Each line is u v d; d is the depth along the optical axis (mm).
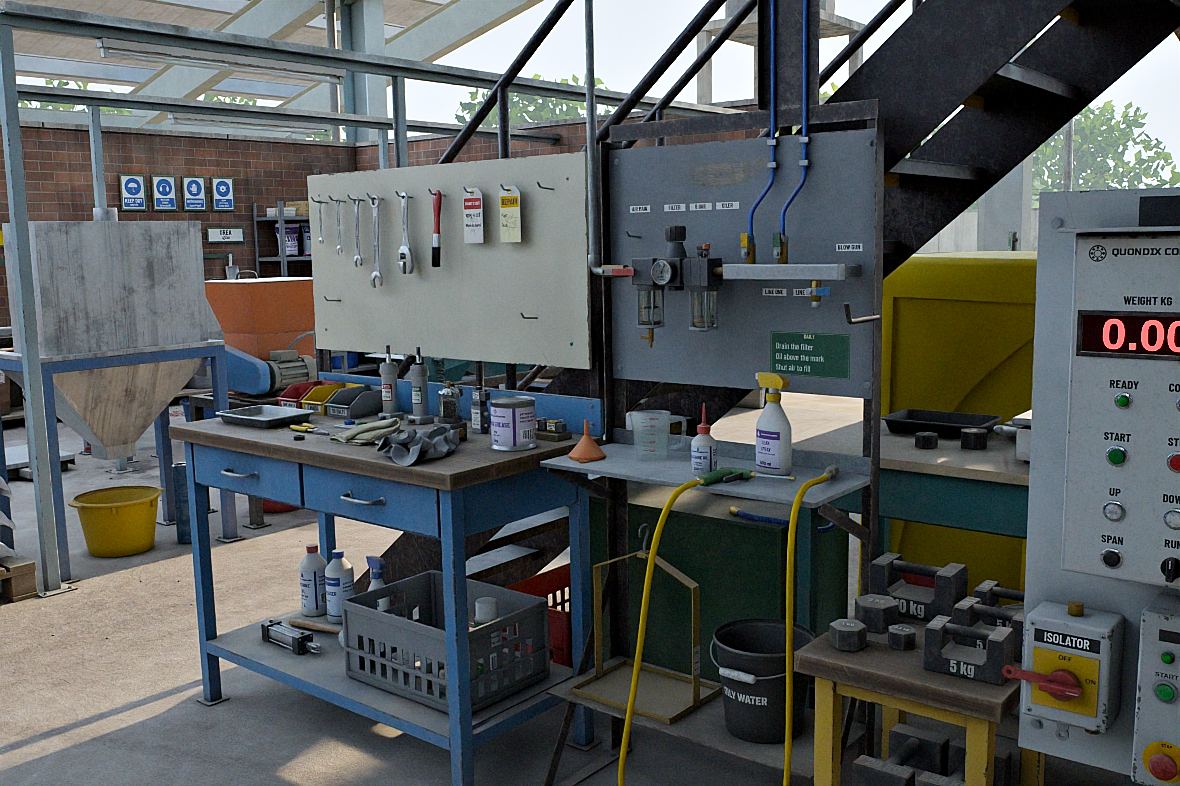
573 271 2820
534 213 2880
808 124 2373
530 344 2946
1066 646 1685
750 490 2262
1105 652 1649
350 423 3093
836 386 2406
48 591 4356
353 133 12390
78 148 9112
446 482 2439
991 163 2924
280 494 2904
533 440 2712
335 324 3466
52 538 4349
